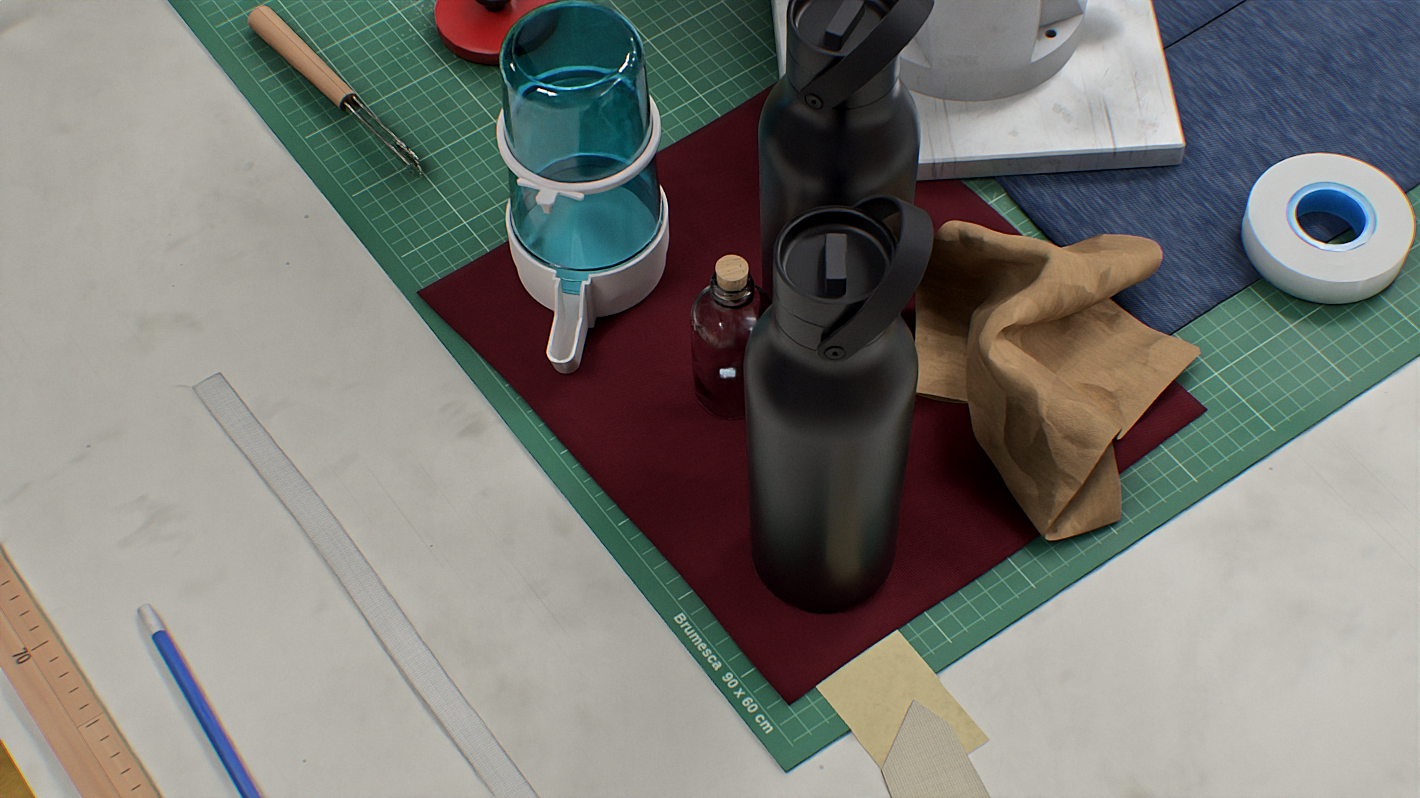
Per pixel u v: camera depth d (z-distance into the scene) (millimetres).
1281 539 1107
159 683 1074
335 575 1105
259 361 1175
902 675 1067
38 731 1061
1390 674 1066
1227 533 1109
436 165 1242
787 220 1054
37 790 1045
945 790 1036
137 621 1092
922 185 1227
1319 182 1198
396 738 1056
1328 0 1295
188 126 1264
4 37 1303
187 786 1045
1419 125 1243
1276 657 1072
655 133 1112
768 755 1048
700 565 1099
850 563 1045
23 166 1250
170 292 1201
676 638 1083
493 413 1155
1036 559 1100
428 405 1158
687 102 1264
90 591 1102
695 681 1070
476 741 1052
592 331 1177
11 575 1101
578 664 1076
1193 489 1120
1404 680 1064
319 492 1131
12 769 1050
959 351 1155
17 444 1150
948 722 1056
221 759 1046
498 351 1171
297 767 1049
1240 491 1122
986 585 1092
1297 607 1086
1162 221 1210
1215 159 1232
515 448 1143
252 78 1279
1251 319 1176
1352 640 1076
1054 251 1112
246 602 1097
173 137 1260
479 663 1077
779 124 1022
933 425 1142
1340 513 1115
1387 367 1158
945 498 1118
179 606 1097
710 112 1260
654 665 1075
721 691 1065
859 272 916
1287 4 1294
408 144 1250
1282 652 1073
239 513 1125
